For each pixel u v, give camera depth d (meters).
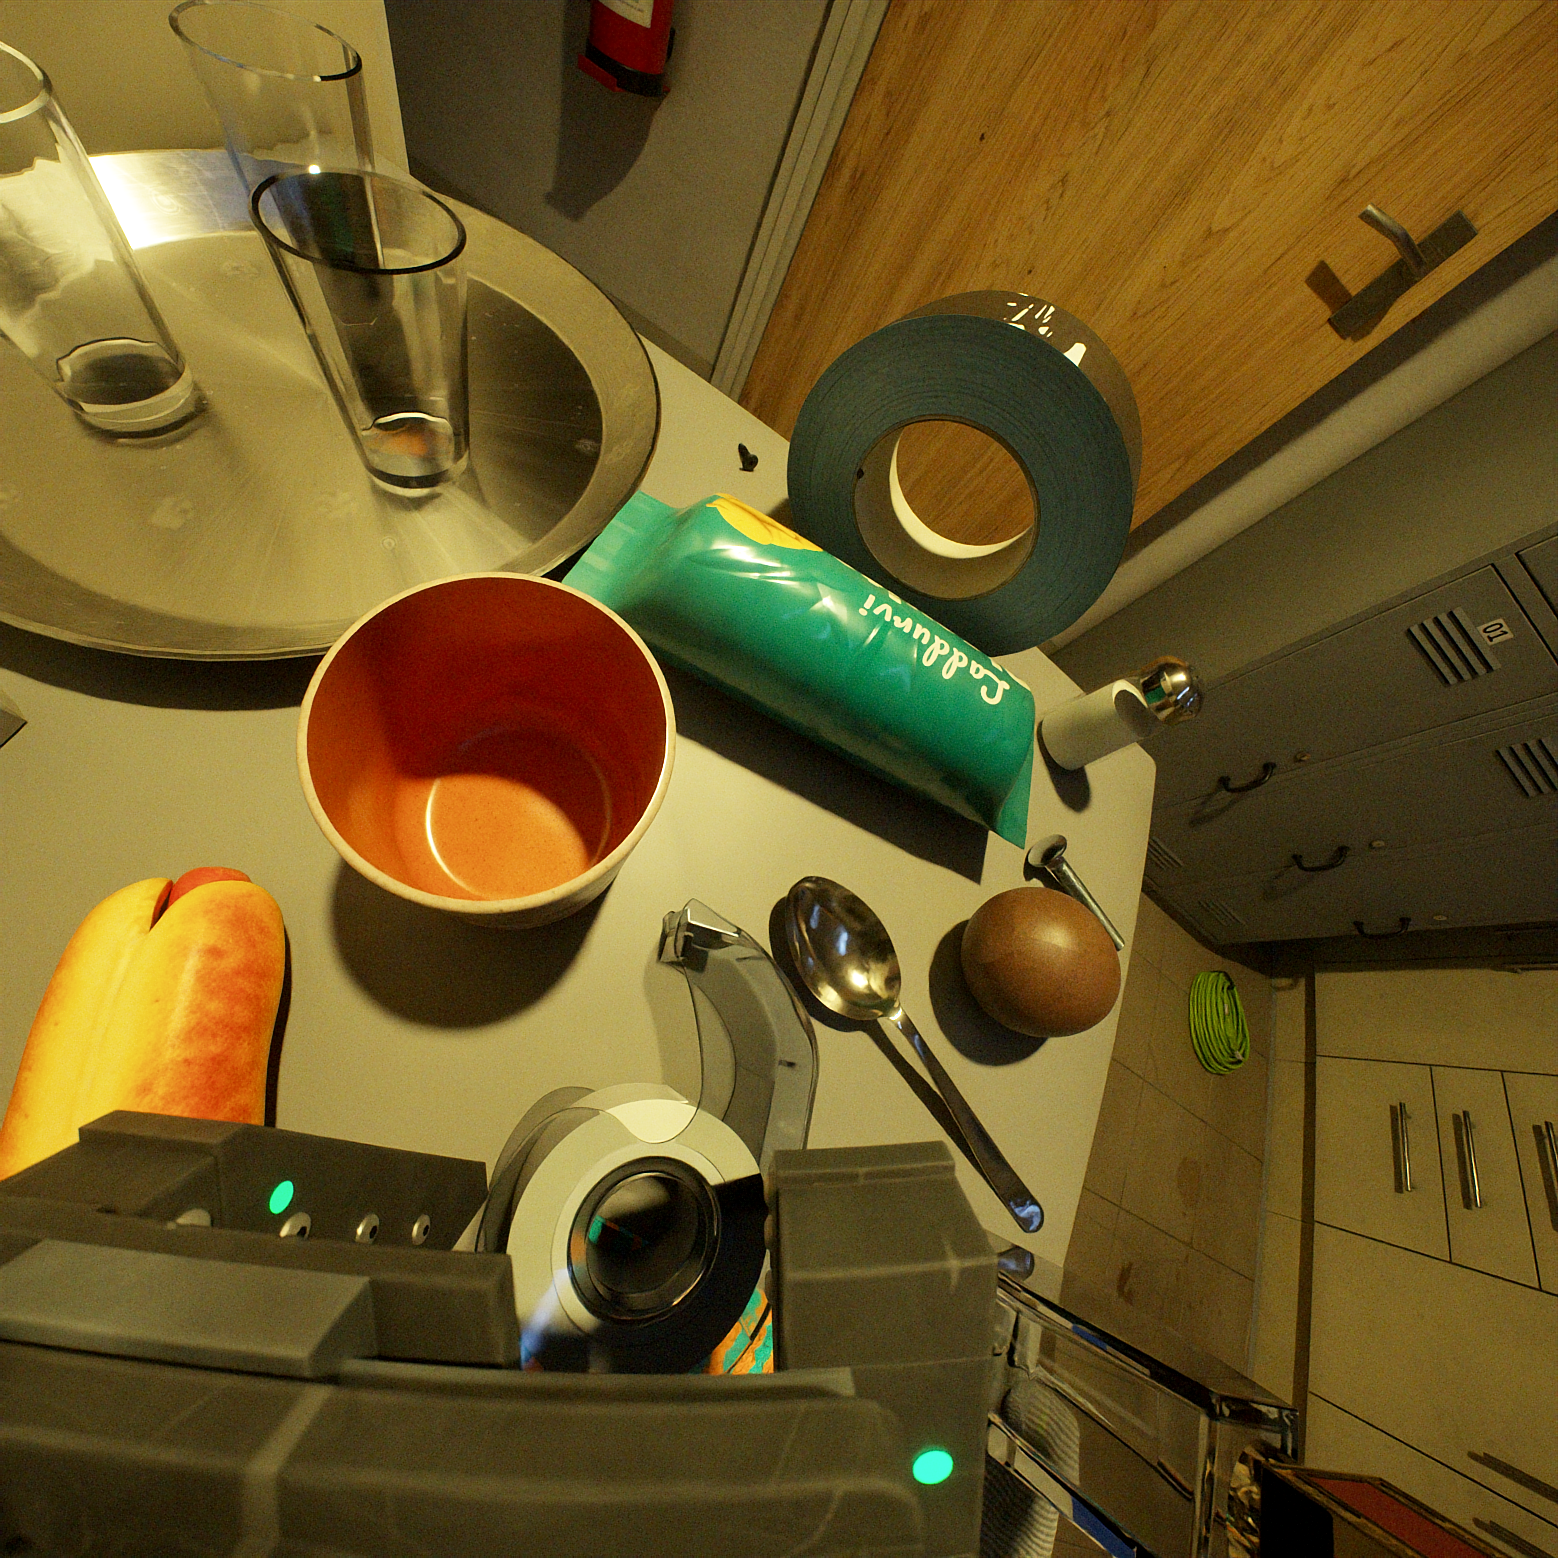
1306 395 0.694
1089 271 0.729
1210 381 0.750
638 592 0.171
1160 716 0.232
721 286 1.129
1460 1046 1.023
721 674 0.189
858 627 0.177
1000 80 0.614
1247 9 0.470
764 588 0.169
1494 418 0.599
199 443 0.169
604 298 0.250
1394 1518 0.065
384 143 0.280
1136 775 0.324
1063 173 0.658
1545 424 0.530
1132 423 0.165
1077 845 0.279
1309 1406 0.875
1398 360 0.691
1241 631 0.842
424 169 1.175
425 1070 0.141
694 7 0.755
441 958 0.153
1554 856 0.719
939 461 1.100
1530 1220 0.790
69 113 0.172
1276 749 0.871
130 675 0.140
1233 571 0.950
